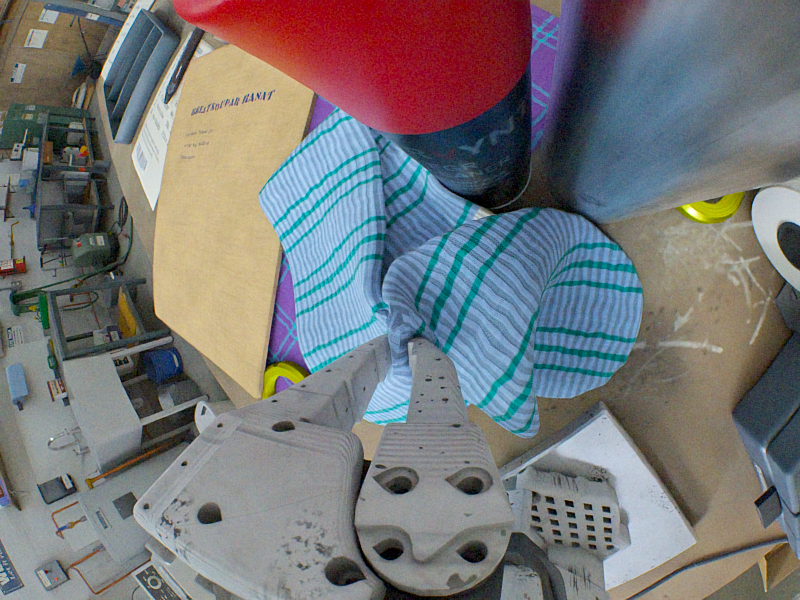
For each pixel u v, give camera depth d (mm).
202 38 223
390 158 150
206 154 221
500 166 82
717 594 326
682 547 105
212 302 236
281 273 205
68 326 1699
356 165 150
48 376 1325
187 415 2022
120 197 2165
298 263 187
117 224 2237
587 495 119
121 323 1851
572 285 134
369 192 141
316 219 173
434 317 114
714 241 103
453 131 53
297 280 187
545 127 95
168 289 271
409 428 51
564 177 95
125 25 342
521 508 104
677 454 120
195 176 230
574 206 115
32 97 1940
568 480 131
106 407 1197
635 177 53
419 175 139
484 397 108
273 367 209
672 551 108
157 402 1981
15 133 1584
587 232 120
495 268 103
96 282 2179
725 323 104
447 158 69
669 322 119
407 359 114
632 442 124
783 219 62
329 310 166
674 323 118
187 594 788
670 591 116
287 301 207
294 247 187
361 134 149
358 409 90
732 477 101
